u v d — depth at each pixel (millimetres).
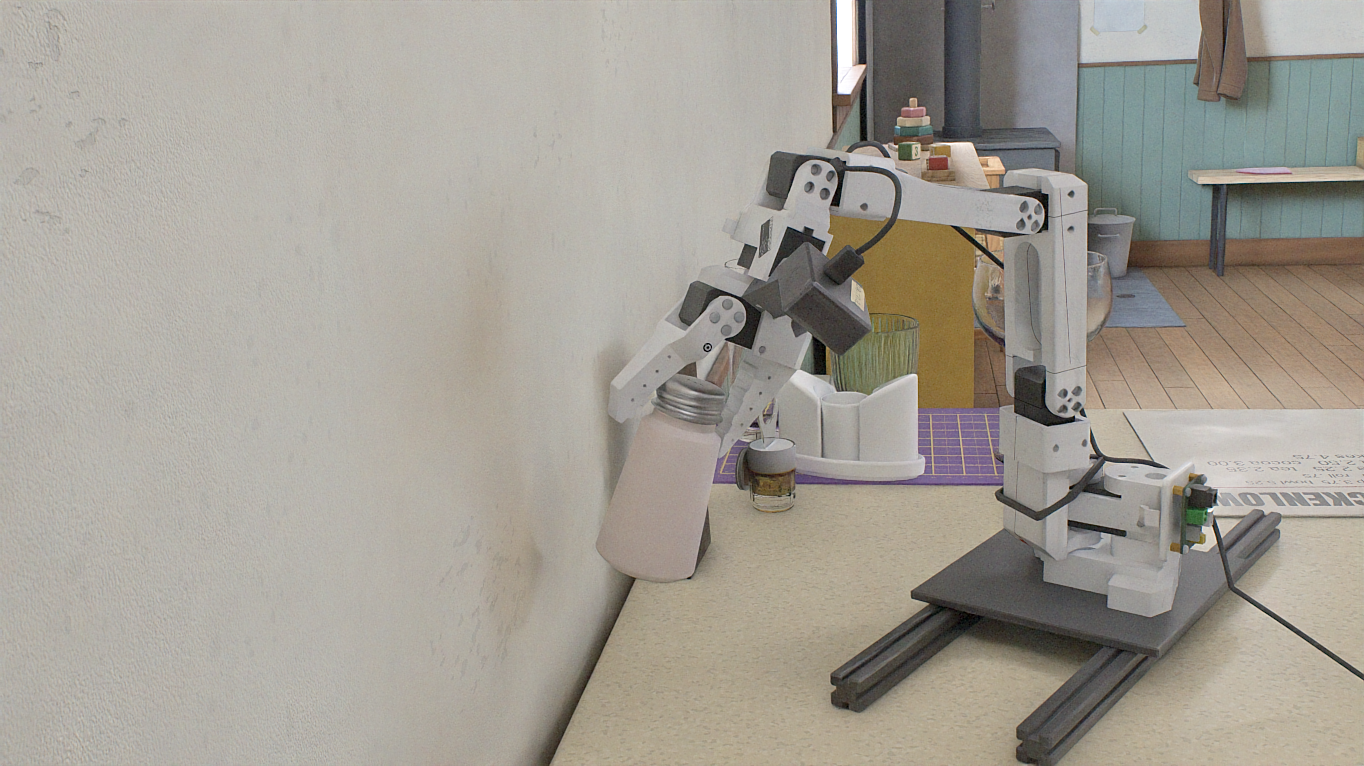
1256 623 914
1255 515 1039
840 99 3810
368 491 555
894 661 847
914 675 865
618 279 1030
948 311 2974
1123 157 6727
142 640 392
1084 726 784
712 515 1147
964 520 1112
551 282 838
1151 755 765
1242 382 4845
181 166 414
